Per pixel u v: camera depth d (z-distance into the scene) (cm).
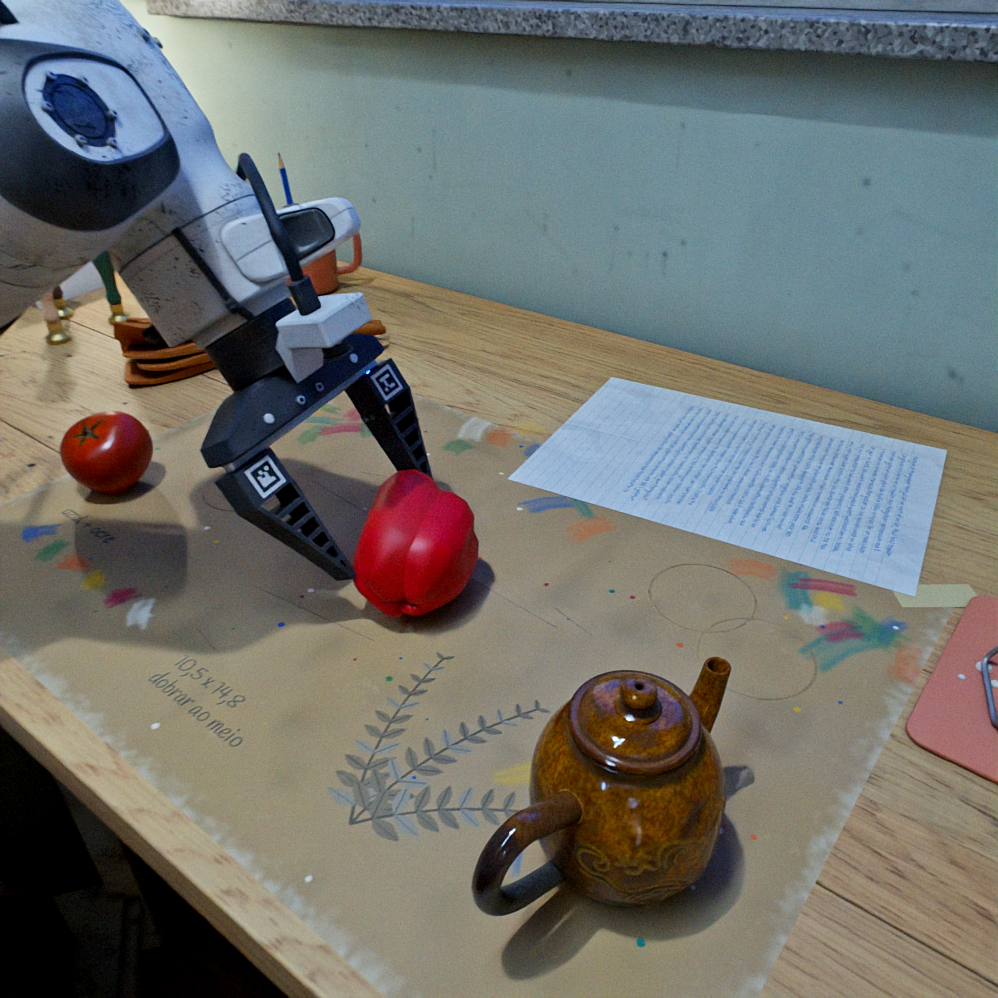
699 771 33.2
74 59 36.2
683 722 33.1
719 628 51.1
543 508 62.2
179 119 42.8
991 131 63.5
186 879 38.2
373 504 51.3
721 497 63.1
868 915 36.0
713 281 82.6
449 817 40.2
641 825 32.1
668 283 85.7
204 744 44.1
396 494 50.6
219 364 47.5
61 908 99.2
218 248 43.5
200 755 43.5
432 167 97.5
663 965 34.3
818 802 40.7
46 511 62.5
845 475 65.6
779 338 81.1
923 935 35.3
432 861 38.3
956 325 71.0
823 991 33.5
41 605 53.5
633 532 59.6
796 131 71.8
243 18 101.1
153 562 57.2
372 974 34.1
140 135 38.1
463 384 80.0
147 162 38.0
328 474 66.5
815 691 46.8
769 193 75.5
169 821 40.3
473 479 65.7
